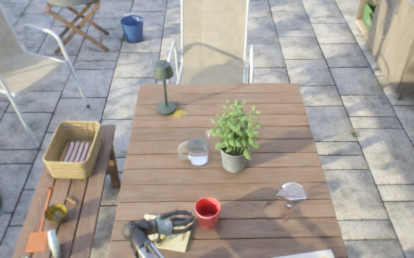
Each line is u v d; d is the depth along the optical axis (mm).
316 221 1878
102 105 3686
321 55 4321
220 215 1898
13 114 3586
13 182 3023
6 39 3414
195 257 1740
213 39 3336
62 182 2424
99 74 4037
